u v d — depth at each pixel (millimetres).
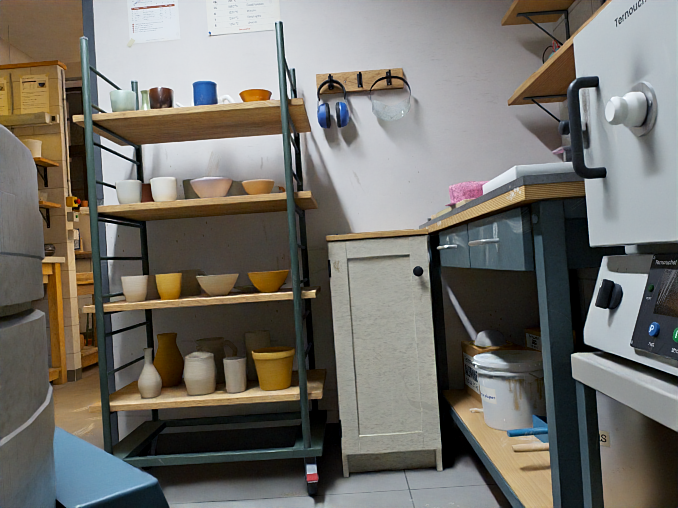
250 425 2215
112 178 2242
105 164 2243
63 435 408
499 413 1615
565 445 908
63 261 3928
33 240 257
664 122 622
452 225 1557
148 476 314
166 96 1829
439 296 2166
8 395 214
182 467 2056
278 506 1667
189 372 1807
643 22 649
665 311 646
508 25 2224
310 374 2030
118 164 2242
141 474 317
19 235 232
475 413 1810
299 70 2236
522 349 1919
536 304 2203
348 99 2230
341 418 1842
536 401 1595
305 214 2225
